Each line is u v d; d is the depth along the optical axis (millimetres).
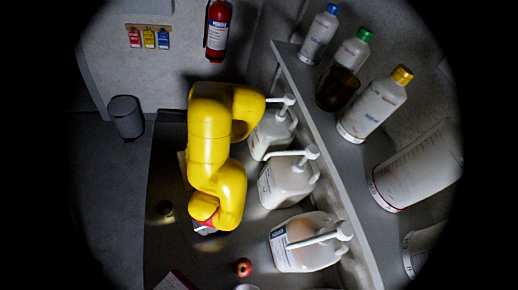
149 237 573
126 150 1623
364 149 383
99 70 1304
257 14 1260
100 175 1426
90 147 1533
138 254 1195
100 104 1559
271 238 644
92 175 1404
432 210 325
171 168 736
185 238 596
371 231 272
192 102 296
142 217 1348
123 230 1254
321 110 423
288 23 885
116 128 1589
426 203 339
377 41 441
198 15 1182
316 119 398
